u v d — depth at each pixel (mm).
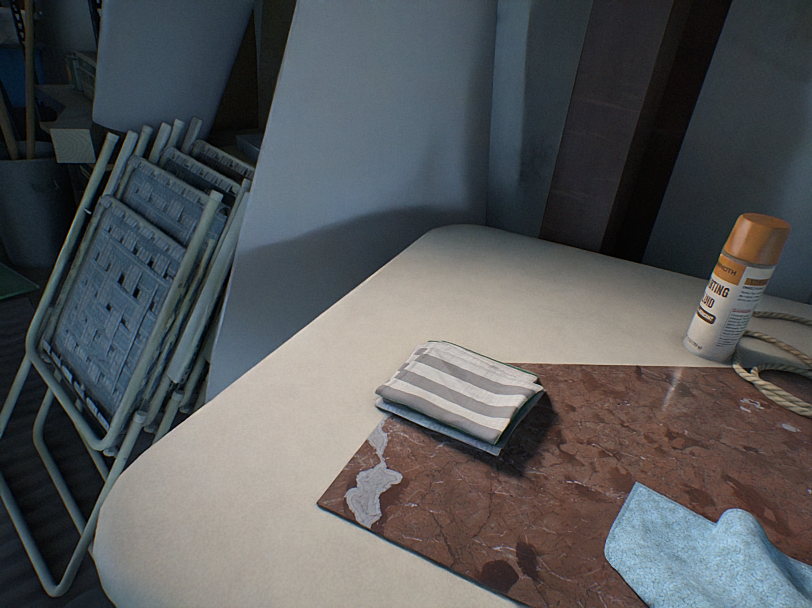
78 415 1203
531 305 853
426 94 1288
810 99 1040
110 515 462
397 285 870
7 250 2448
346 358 683
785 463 590
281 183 1088
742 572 433
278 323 1182
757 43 1073
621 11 971
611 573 451
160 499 476
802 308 936
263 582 419
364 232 1278
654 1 929
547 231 1213
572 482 535
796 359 786
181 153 1381
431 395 604
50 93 2574
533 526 484
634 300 903
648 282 971
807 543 499
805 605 401
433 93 1303
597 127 1062
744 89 1109
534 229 1575
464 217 1519
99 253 1402
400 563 443
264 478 506
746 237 683
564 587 435
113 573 422
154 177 1320
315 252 1196
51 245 2446
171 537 445
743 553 443
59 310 1402
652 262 1350
